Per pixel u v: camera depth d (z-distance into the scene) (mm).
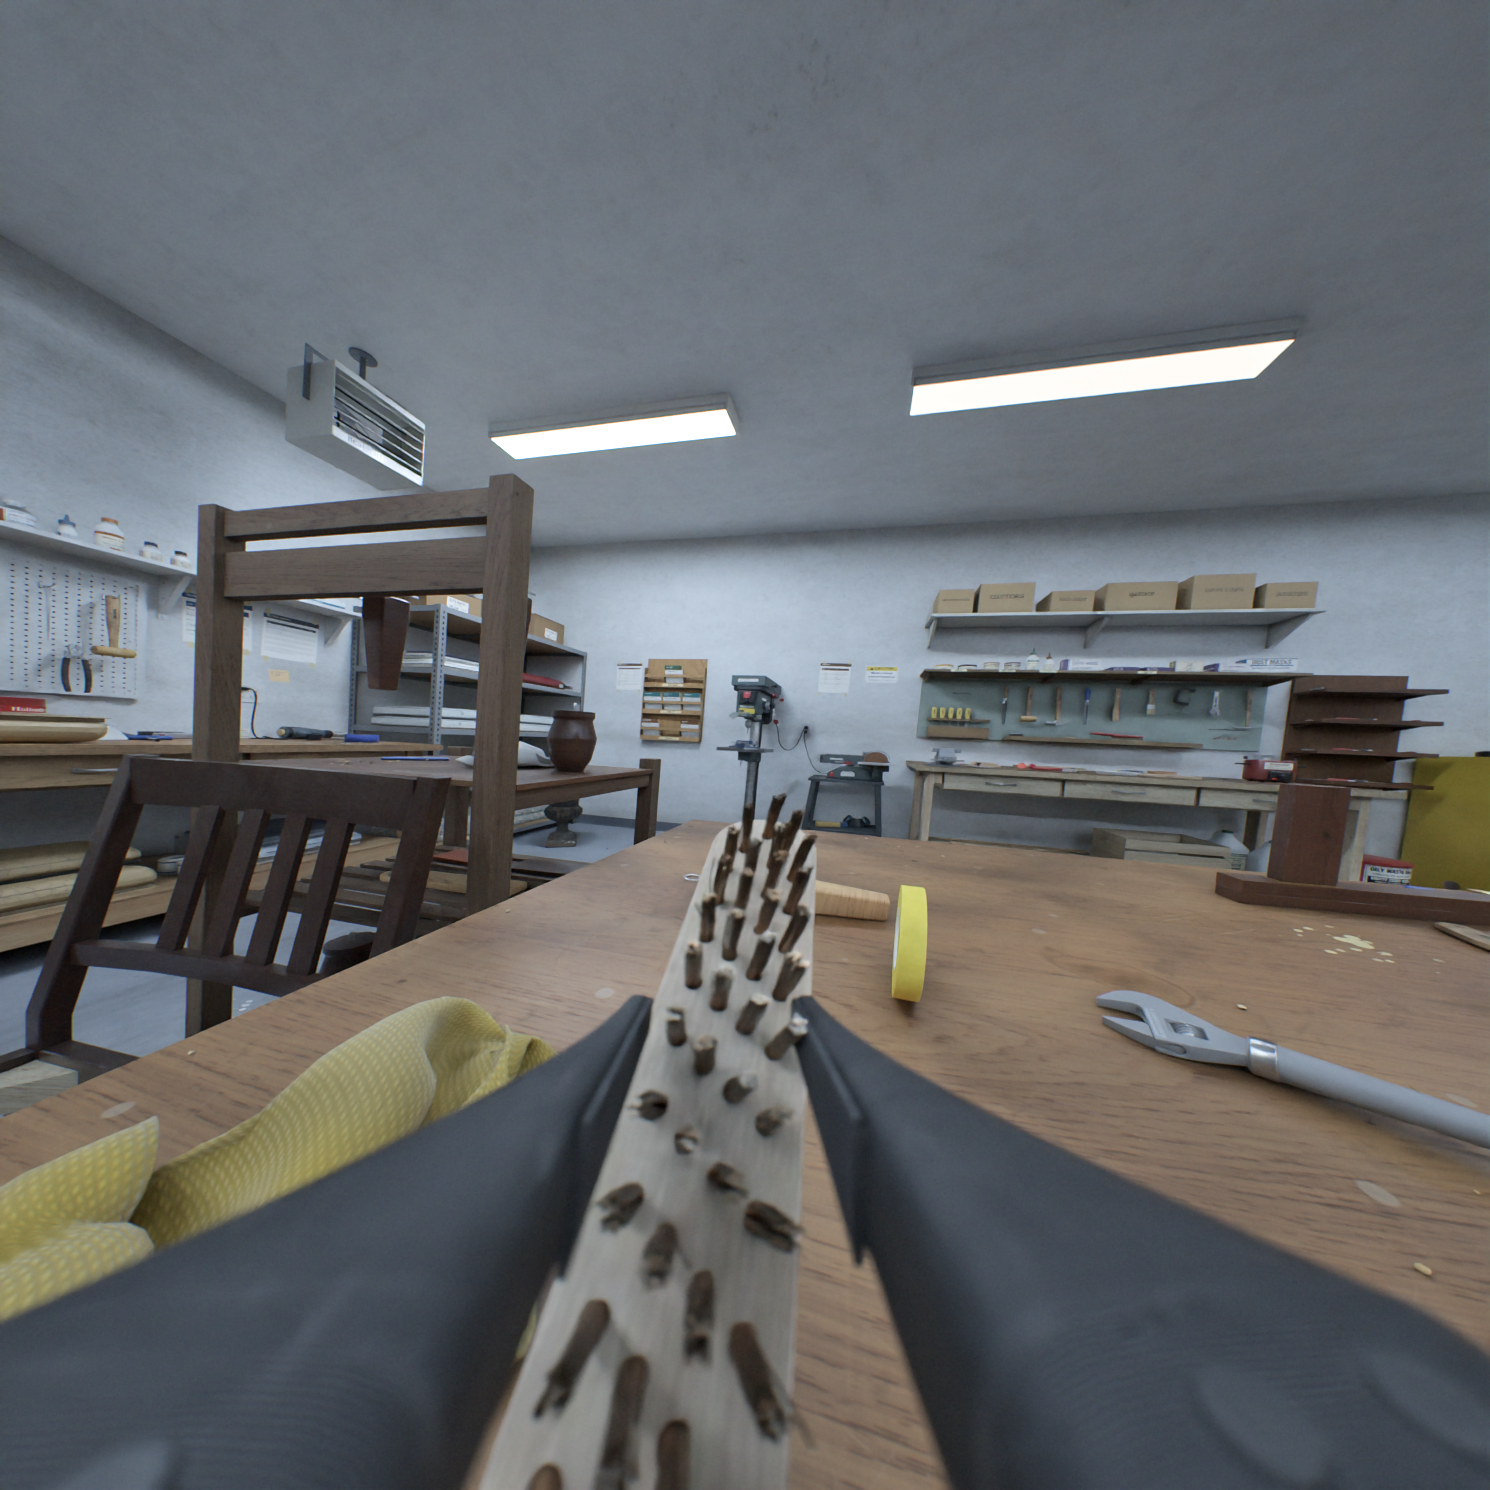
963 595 2648
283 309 1605
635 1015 73
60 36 977
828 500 2693
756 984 98
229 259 1438
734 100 1025
